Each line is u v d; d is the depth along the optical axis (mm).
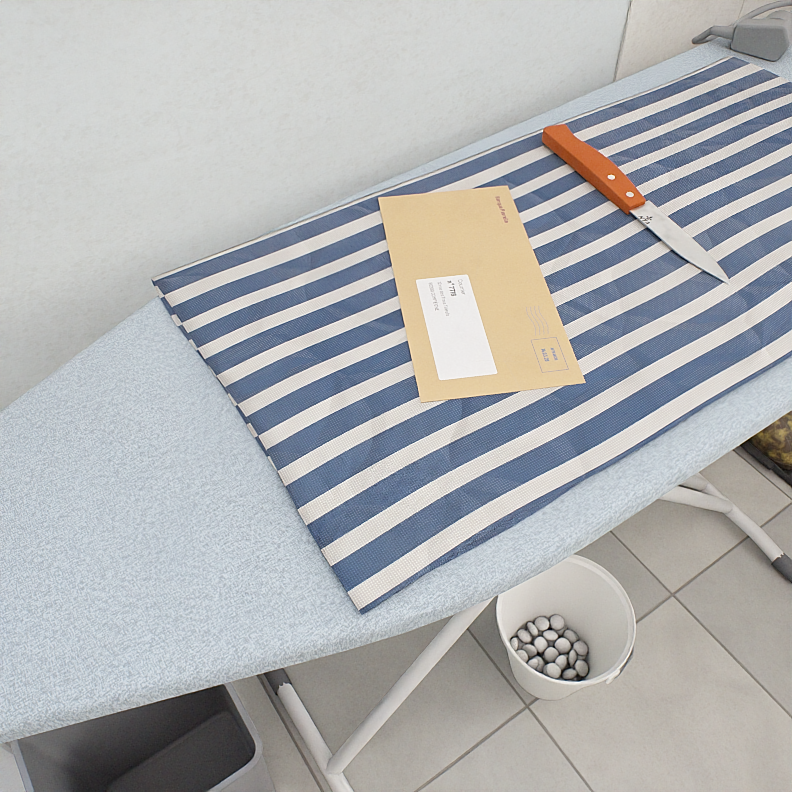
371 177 735
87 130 546
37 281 601
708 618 1296
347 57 632
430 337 524
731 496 1450
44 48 495
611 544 1388
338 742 1176
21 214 558
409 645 1272
